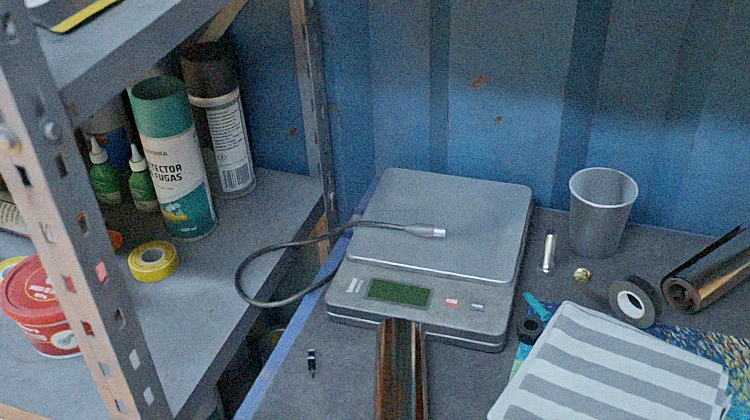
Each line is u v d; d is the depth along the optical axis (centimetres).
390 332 70.6
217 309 82.5
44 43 54.6
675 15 76.8
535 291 80.3
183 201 88.0
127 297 59.7
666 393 66.3
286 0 86.9
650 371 68.3
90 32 55.8
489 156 90.9
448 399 69.6
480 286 76.7
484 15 79.9
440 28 84.4
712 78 75.9
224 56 87.4
